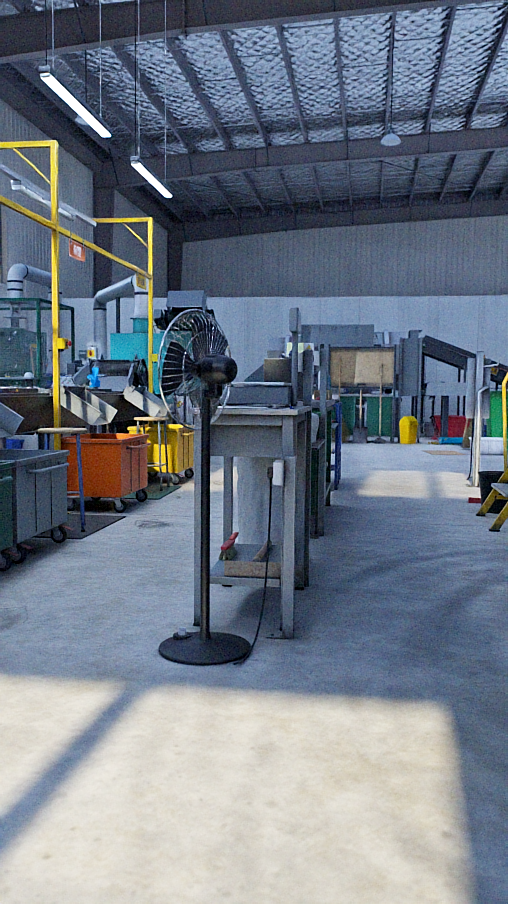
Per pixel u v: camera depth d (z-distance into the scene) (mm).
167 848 1571
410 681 2485
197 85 19666
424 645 2837
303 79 19745
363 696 2360
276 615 3194
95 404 6222
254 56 18269
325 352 4829
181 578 3799
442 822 1676
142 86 19101
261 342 19497
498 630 3023
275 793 1789
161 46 17079
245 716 2207
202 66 18707
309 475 3621
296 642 2856
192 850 1565
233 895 1428
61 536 4607
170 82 19587
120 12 15099
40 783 1824
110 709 2246
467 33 17543
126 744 2027
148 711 2235
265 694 2368
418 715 2226
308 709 2260
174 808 1721
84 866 1510
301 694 2370
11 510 3926
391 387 13489
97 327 11822
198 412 2948
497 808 1734
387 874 1494
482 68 19521
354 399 13703
